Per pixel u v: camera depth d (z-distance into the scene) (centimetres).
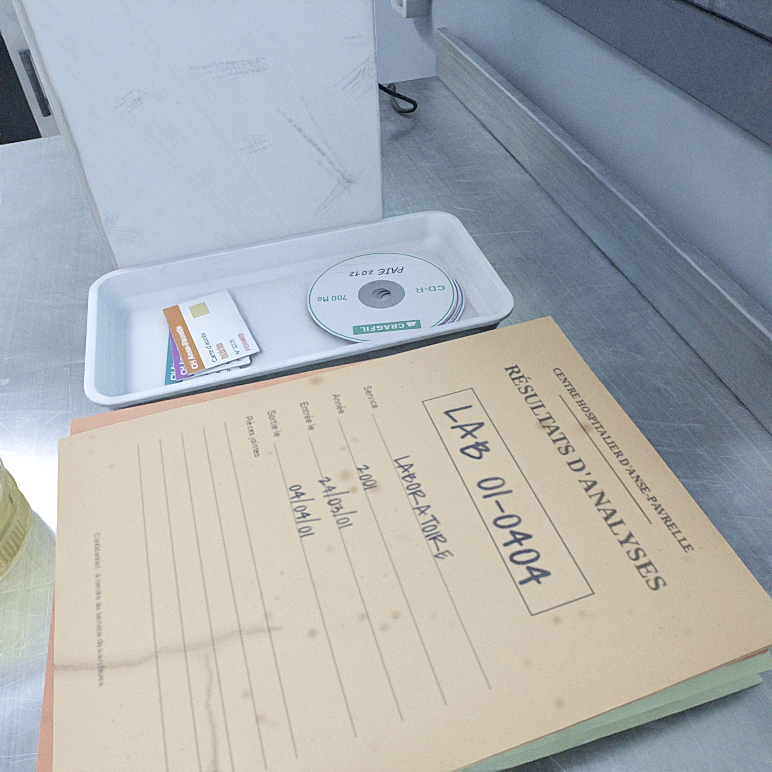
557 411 39.6
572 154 60.0
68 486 37.0
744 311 43.4
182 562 33.4
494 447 37.9
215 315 53.2
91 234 64.4
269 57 47.1
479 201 65.9
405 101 83.9
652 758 30.3
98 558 33.7
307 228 57.1
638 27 49.2
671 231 50.2
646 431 44.2
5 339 53.6
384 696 28.4
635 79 53.3
